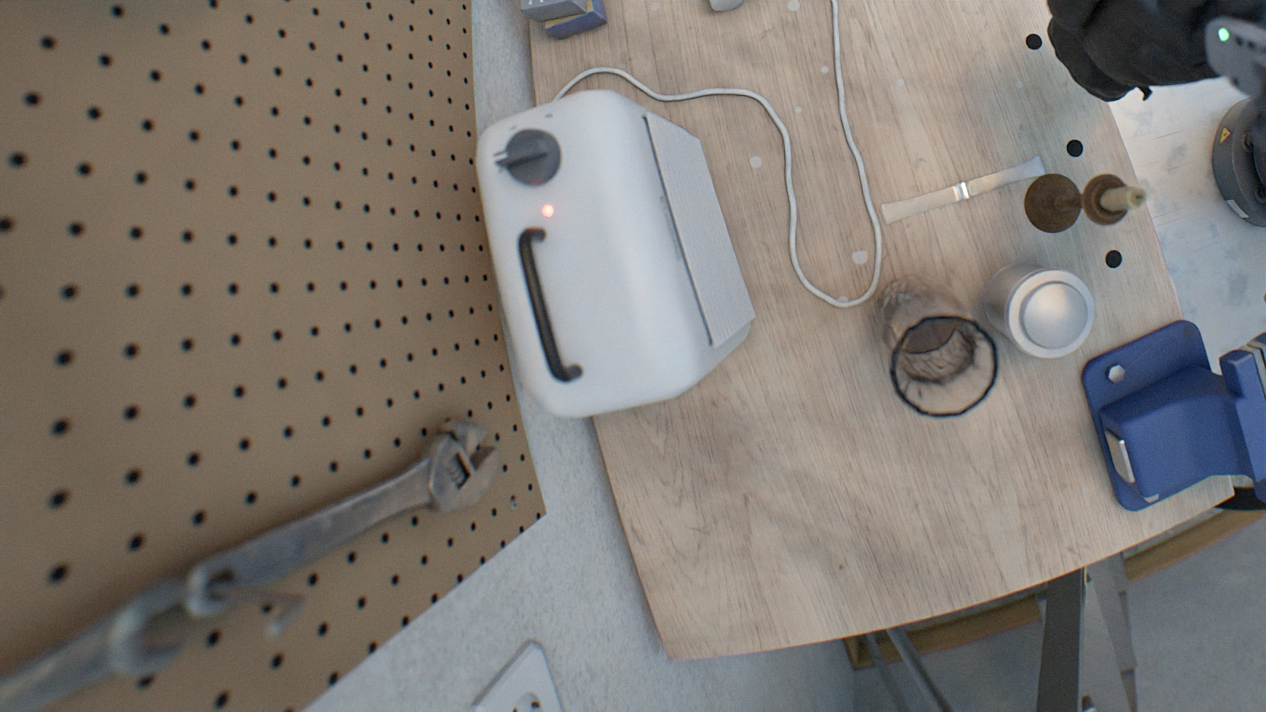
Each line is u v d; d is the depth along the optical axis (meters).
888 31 0.599
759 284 0.508
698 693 0.383
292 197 0.239
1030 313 0.392
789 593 0.385
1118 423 0.387
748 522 0.416
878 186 0.539
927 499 0.419
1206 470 0.345
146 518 0.104
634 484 0.432
